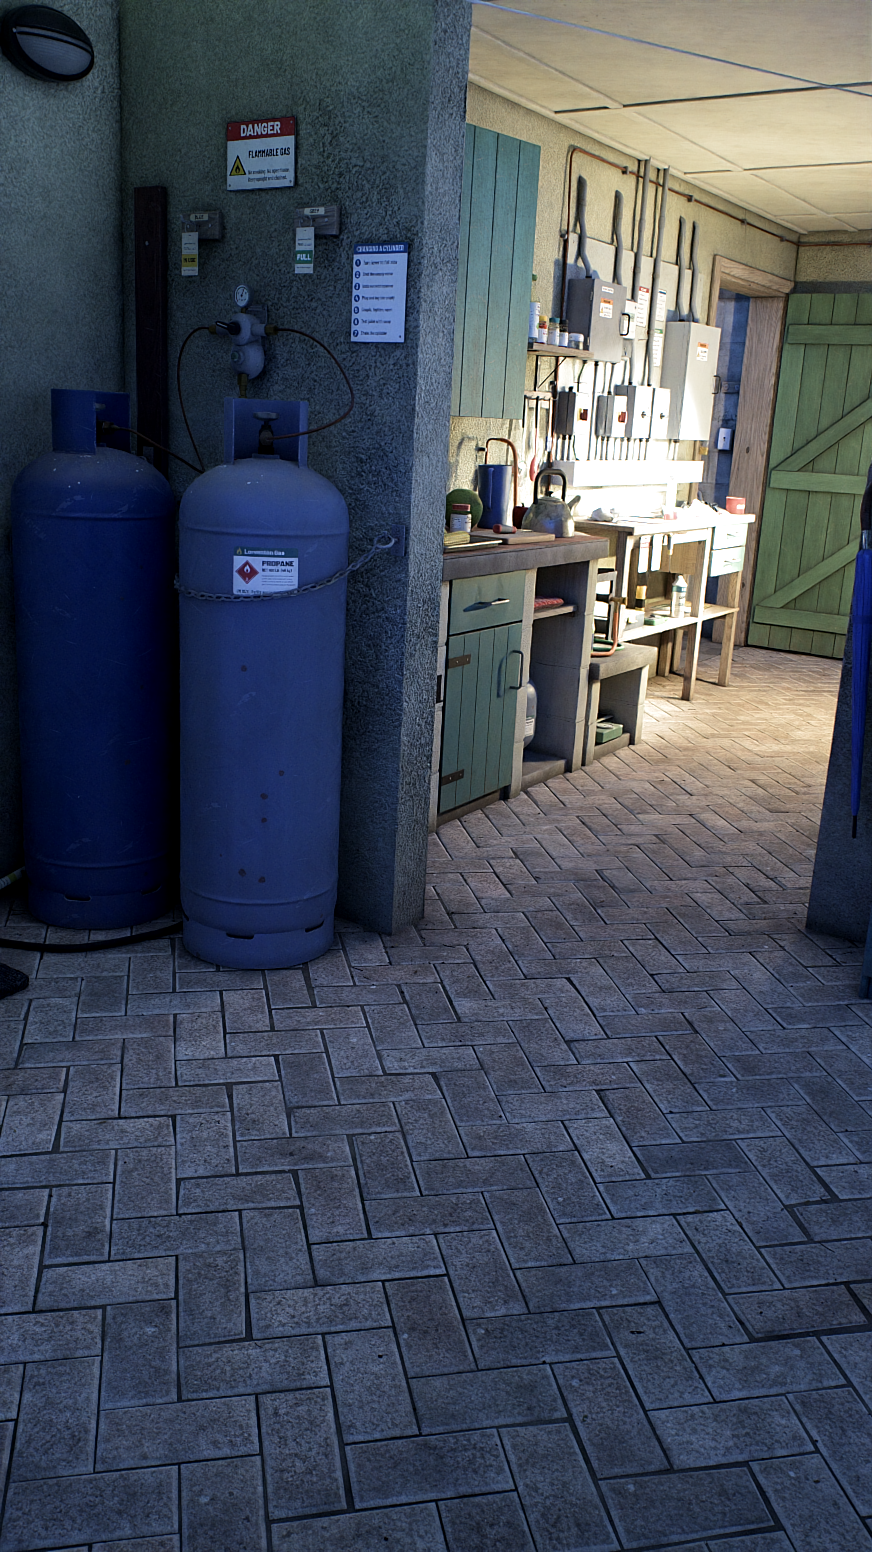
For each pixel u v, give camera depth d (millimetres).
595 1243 2001
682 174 5638
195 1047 2543
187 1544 1437
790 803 4452
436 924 3223
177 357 3155
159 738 3047
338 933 3145
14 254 2933
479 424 4730
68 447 2862
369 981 2882
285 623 2698
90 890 3045
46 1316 1780
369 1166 2174
